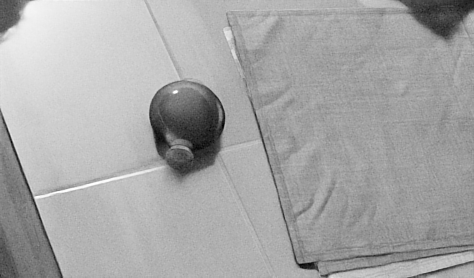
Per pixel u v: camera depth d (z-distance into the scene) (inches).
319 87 33.48
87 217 28.69
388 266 30.74
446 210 32.40
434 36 36.31
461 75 35.70
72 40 31.72
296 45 34.14
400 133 33.49
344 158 32.26
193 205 29.92
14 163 28.89
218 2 34.34
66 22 32.01
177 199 29.87
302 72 33.60
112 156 29.97
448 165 33.39
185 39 33.08
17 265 27.34
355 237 30.82
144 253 28.63
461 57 36.16
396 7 36.51
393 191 32.16
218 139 31.42
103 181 29.44
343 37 34.97
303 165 31.65
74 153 29.64
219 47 33.33
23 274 27.24
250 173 31.11
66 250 27.98
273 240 30.11
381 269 30.61
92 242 28.33
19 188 28.53
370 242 30.89
